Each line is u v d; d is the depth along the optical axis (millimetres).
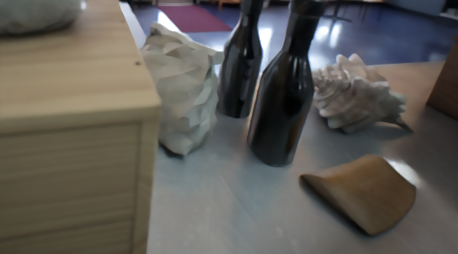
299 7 275
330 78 396
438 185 307
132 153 118
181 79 318
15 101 107
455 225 264
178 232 245
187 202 272
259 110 320
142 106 109
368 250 239
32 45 157
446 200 290
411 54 3776
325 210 272
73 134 108
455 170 329
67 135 108
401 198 280
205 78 305
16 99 108
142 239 138
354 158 338
